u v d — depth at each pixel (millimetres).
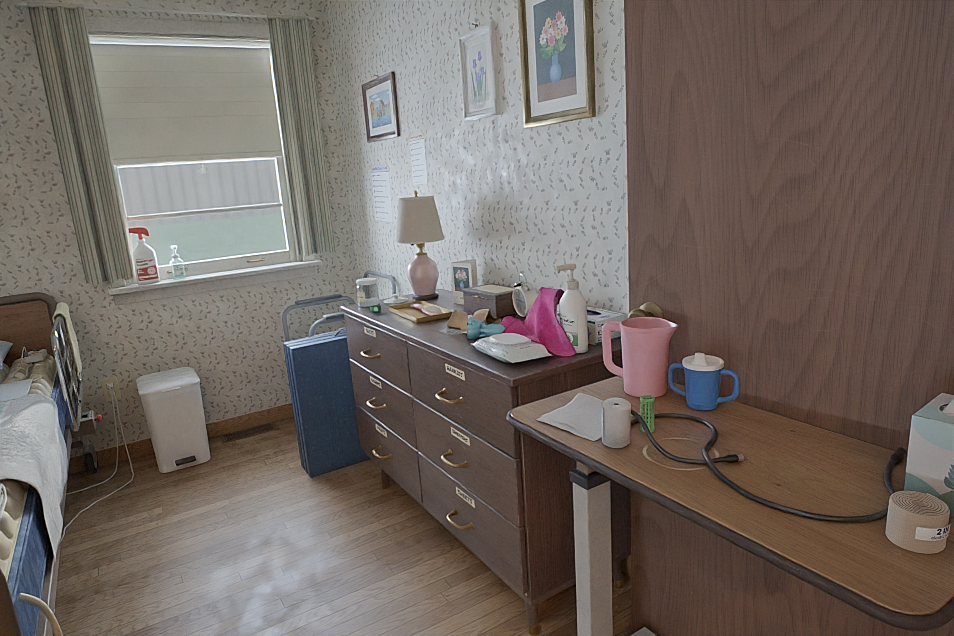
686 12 1181
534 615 1693
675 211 1290
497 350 1550
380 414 2276
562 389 1534
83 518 2507
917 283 974
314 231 3305
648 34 1254
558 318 1762
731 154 1171
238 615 1866
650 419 1089
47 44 2550
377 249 3224
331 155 3362
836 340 1090
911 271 977
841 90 1003
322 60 3252
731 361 1259
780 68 1070
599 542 1349
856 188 1016
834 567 700
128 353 2992
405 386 2016
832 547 736
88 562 2194
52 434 1795
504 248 2199
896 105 947
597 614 1387
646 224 1352
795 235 1109
